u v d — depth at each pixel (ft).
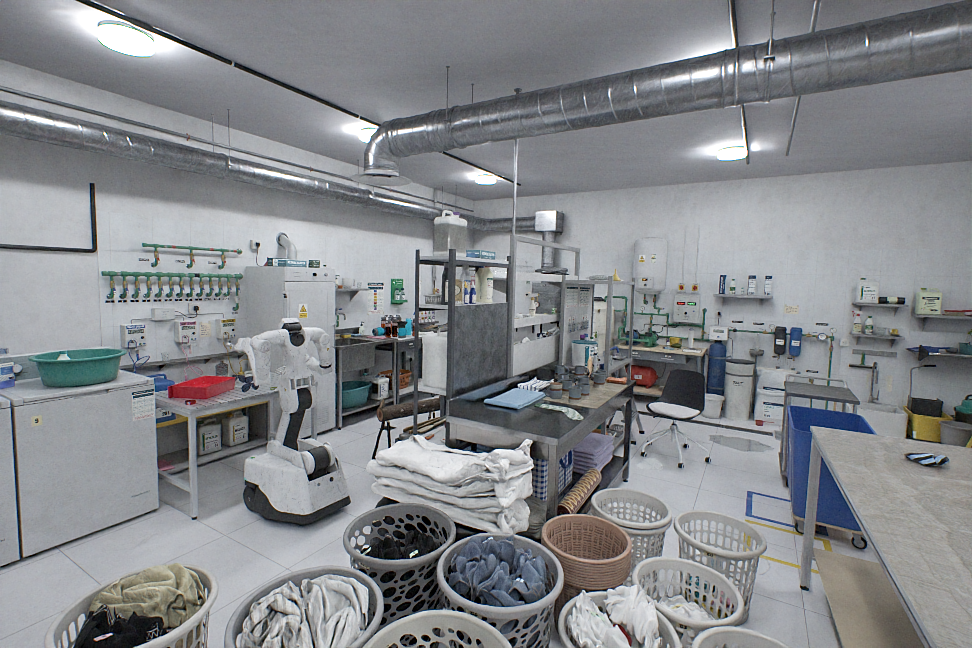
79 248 11.299
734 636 5.454
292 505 9.740
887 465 6.403
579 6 7.585
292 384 10.334
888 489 5.635
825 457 6.838
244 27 8.478
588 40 8.644
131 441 9.842
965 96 10.726
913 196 16.827
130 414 9.795
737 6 7.482
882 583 7.267
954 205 16.285
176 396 10.665
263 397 11.270
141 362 12.641
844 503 9.490
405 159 17.644
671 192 21.055
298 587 5.671
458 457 8.008
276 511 9.817
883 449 7.039
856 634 6.181
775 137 13.997
